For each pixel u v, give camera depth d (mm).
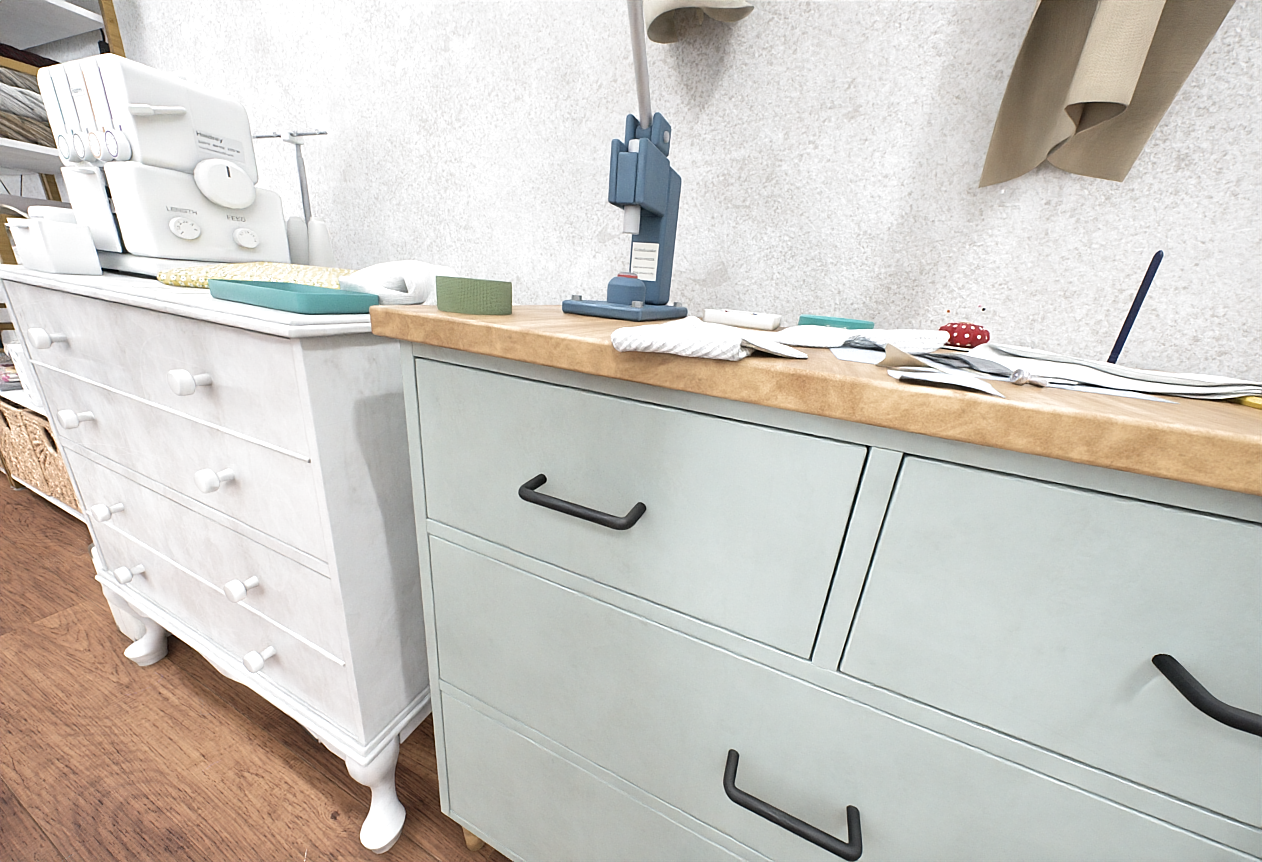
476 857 647
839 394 246
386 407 497
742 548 317
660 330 270
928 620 278
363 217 972
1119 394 269
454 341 350
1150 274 399
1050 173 516
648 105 489
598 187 740
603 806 464
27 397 1203
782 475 291
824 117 589
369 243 985
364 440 479
